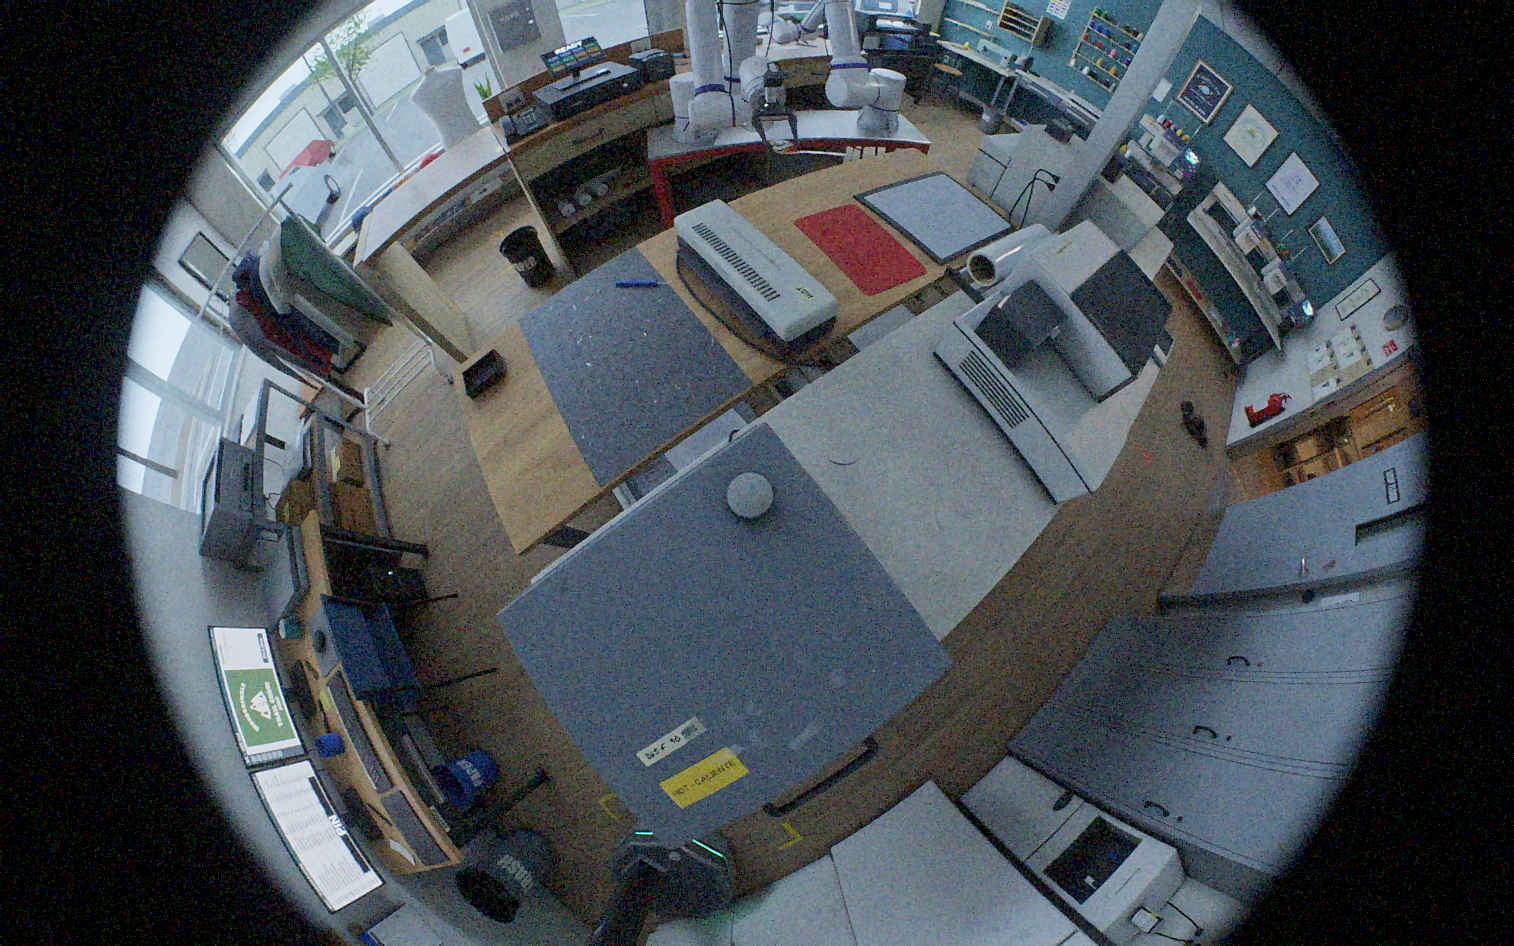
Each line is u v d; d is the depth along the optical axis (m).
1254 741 0.299
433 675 1.288
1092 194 0.772
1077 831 0.633
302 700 0.534
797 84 1.398
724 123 0.791
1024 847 0.730
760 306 0.729
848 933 0.630
